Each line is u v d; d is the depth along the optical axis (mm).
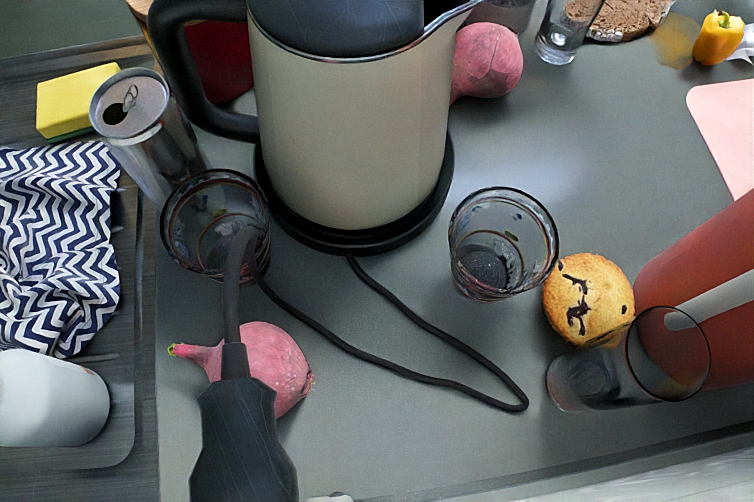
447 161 459
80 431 413
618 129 501
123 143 310
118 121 354
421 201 430
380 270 443
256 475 156
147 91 322
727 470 262
